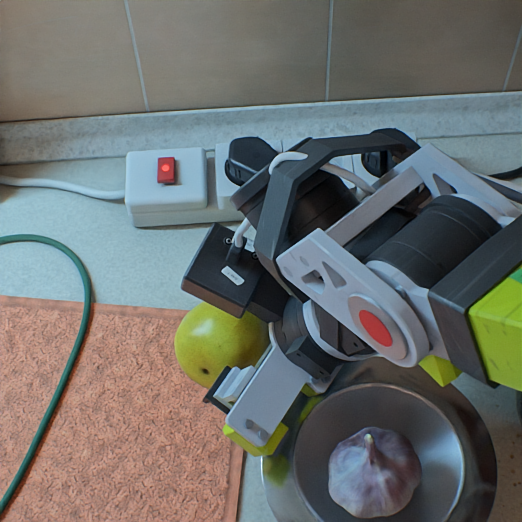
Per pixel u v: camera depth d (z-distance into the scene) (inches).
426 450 22.89
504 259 13.76
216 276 20.55
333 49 27.85
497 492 23.87
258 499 24.02
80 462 24.56
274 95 29.57
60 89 28.77
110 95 29.15
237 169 27.10
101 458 24.61
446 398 22.93
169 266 27.98
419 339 14.81
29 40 26.83
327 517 21.60
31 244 28.60
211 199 28.11
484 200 15.85
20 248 28.53
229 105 29.89
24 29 26.44
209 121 30.10
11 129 29.99
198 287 20.53
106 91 28.97
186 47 27.46
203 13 26.29
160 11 26.13
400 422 23.28
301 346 19.62
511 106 30.12
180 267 27.95
